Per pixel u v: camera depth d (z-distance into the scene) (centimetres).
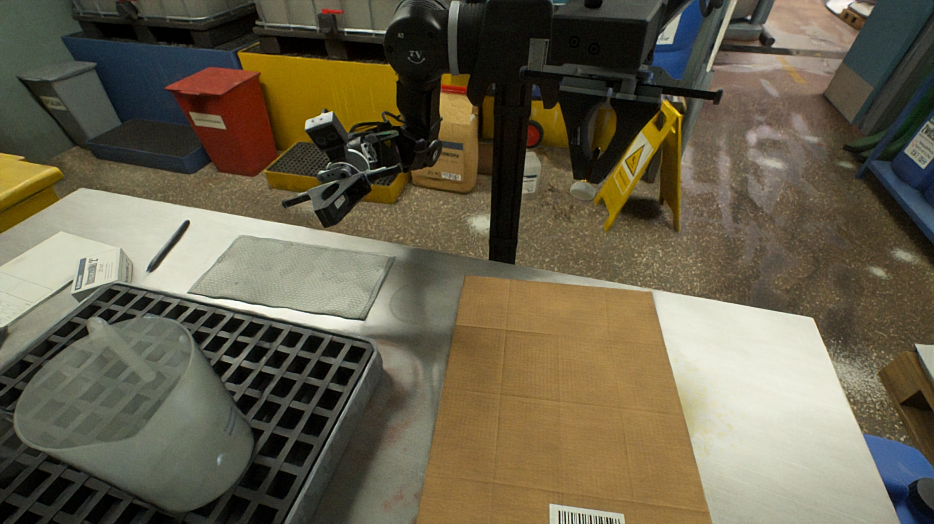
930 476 74.4
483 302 63.3
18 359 51.0
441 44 61.8
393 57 64.3
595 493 43.6
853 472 45.4
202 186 252.5
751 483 44.6
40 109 269.0
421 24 60.0
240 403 47.3
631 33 27.3
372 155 66.4
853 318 174.0
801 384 53.2
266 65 244.0
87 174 263.7
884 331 168.9
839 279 190.8
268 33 232.7
